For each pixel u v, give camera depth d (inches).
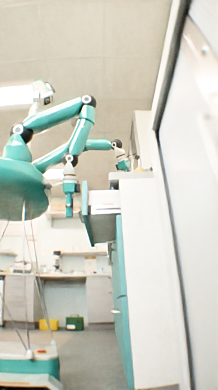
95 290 134.64
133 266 29.88
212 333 15.18
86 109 40.55
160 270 29.78
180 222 23.91
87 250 162.07
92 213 34.44
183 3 17.48
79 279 155.56
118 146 52.55
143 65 92.88
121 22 75.48
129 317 26.44
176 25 19.43
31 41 77.96
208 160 16.93
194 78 18.46
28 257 164.58
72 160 38.82
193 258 20.08
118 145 52.47
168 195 29.77
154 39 82.34
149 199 35.10
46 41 79.00
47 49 82.08
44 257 165.82
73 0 66.28
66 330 122.74
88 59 88.37
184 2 17.39
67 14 70.74
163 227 27.03
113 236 45.85
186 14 18.03
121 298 27.98
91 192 36.43
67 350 65.16
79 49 83.92
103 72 94.38
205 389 14.93
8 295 127.57
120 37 80.90
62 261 165.52
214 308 15.39
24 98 101.45
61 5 67.49
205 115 14.37
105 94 105.45
